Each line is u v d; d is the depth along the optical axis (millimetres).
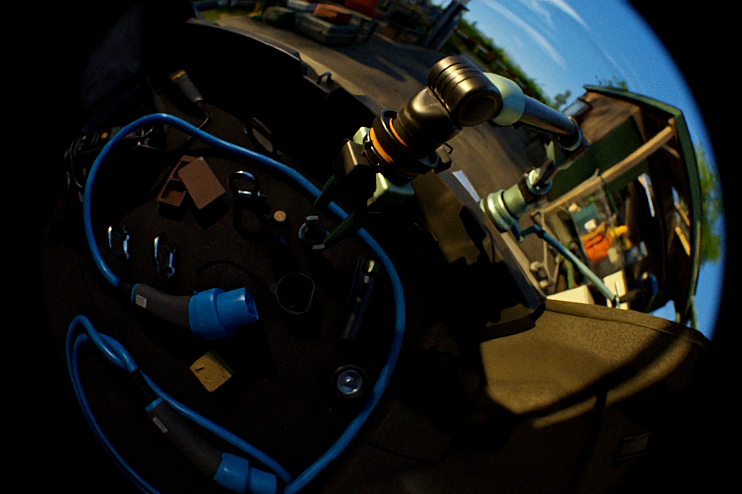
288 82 322
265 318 287
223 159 337
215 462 115
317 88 316
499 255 293
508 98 126
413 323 397
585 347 181
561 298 989
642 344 89
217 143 318
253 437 196
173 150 259
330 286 354
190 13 164
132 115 200
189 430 131
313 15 1507
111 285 147
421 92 145
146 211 230
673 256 1280
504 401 339
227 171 335
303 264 347
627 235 3886
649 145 786
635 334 106
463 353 392
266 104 379
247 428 199
